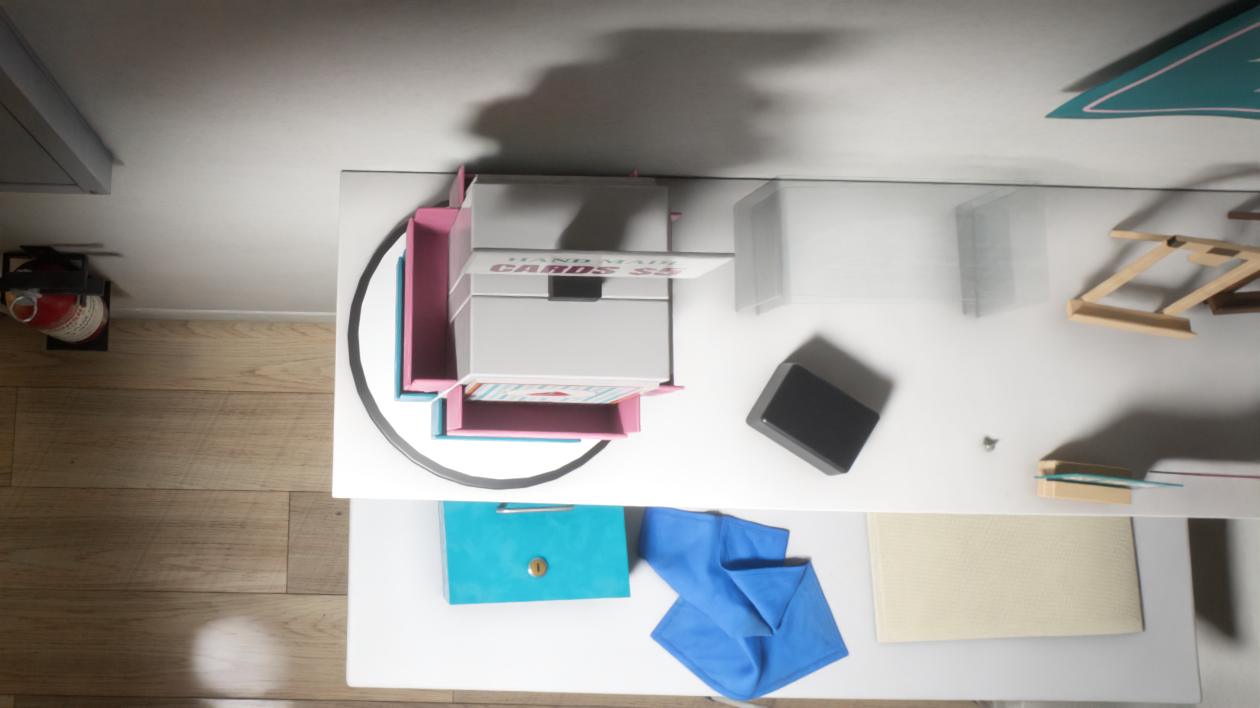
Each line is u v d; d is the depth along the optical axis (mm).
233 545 2158
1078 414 1072
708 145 996
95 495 2168
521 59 796
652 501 1058
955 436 1069
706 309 1082
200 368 2201
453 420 827
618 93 864
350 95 879
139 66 828
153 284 1836
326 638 2138
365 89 864
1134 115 819
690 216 1093
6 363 2199
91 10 728
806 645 1422
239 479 2174
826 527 1442
